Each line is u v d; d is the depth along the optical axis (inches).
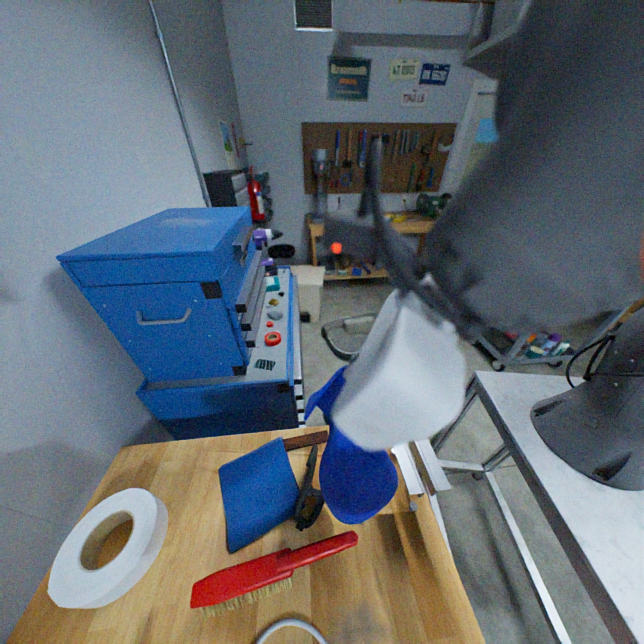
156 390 25.48
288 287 46.69
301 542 17.15
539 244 3.67
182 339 23.42
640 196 2.86
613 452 19.62
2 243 15.35
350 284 124.95
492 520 45.07
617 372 18.55
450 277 4.90
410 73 88.94
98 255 17.59
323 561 16.34
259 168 102.74
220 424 30.84
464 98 95.21
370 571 15.94
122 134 26.93
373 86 90.19
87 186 21.93
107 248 18.70
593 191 3.10
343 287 125.27
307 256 130.50
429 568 16.04
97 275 18.50
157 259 18.21
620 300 3.86
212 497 19.44
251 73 84.69
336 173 106.99
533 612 35.98
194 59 49.51
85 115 22.21
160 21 36.84
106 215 23.91
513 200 3.79
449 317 5.37
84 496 19.68
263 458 21.64
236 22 77.16
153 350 23.93
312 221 100.32
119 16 27.70
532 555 41.11
